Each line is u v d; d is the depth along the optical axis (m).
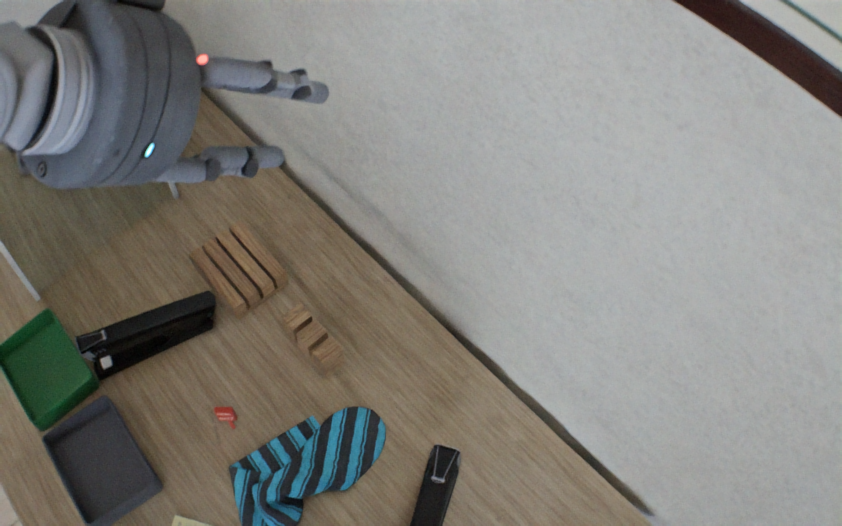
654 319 0.582
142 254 0.951
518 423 0.831
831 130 0.348
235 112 1.111
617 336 0.641
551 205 0.608
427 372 0.866
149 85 0.321
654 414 0.664
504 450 0.812
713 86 0.401
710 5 0.350
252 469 0.787
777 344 0.477
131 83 0.309
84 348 0.793
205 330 0.884
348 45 0.714
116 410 0.796
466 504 0.775
